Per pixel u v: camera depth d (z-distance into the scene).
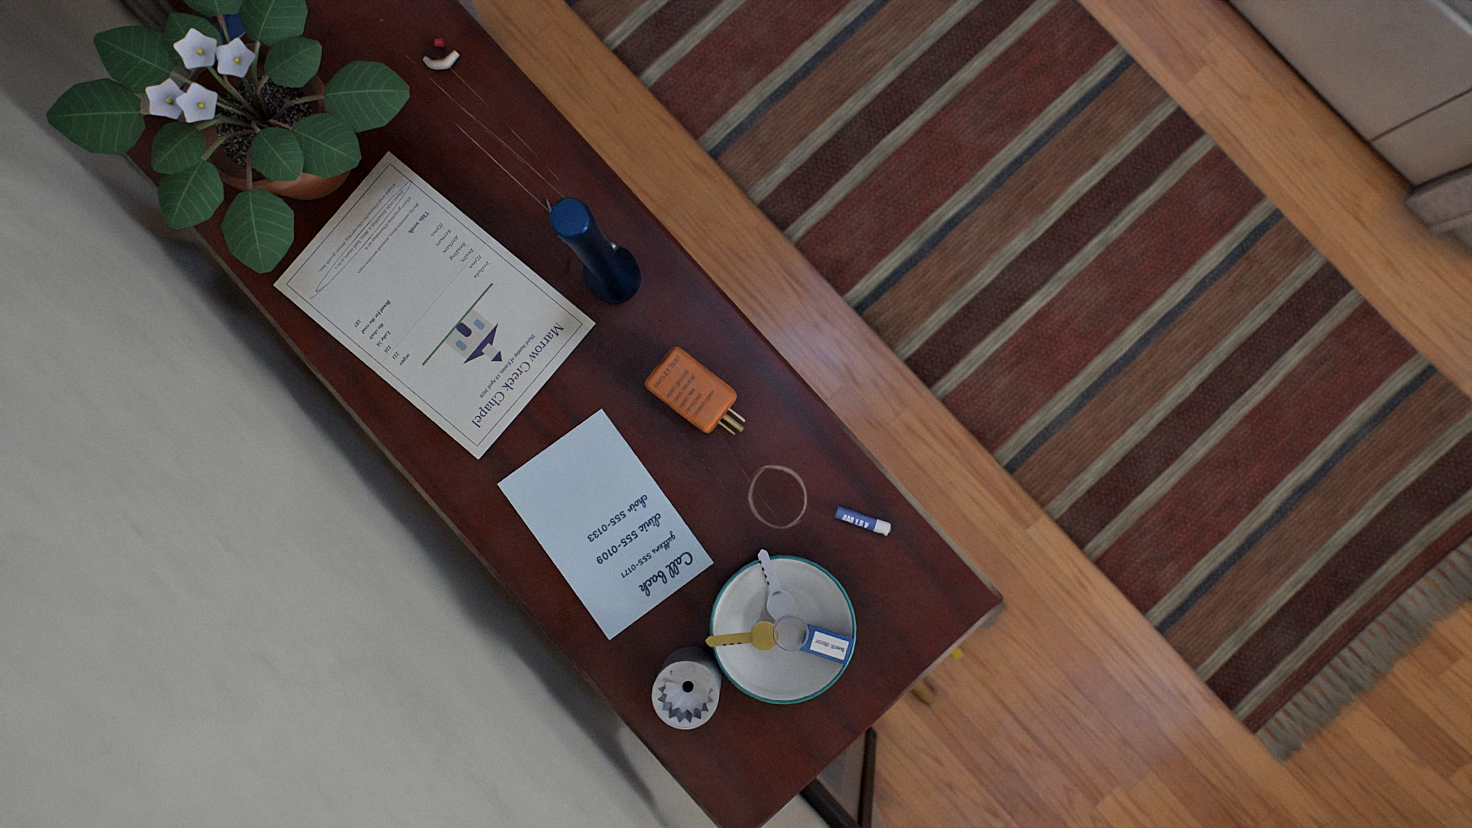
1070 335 1.448
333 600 0.515
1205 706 1.424
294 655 0.441
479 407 0.663
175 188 0.573
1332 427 1.441
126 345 0.535
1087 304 1.450
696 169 1.466
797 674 0.647
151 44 0.578
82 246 0.592
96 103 0.577
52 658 0.324
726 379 0.667
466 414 0.663
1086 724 1.423
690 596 0.659
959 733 1.422
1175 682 1.426
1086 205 1.458
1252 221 1.457
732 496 0.662
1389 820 1.417
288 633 0.451
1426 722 1.424
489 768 0.519
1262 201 1.459
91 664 0.333
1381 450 1.439
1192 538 1.432
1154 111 1.466
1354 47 1.355
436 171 0.674
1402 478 1.437
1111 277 1.453
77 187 0.662
